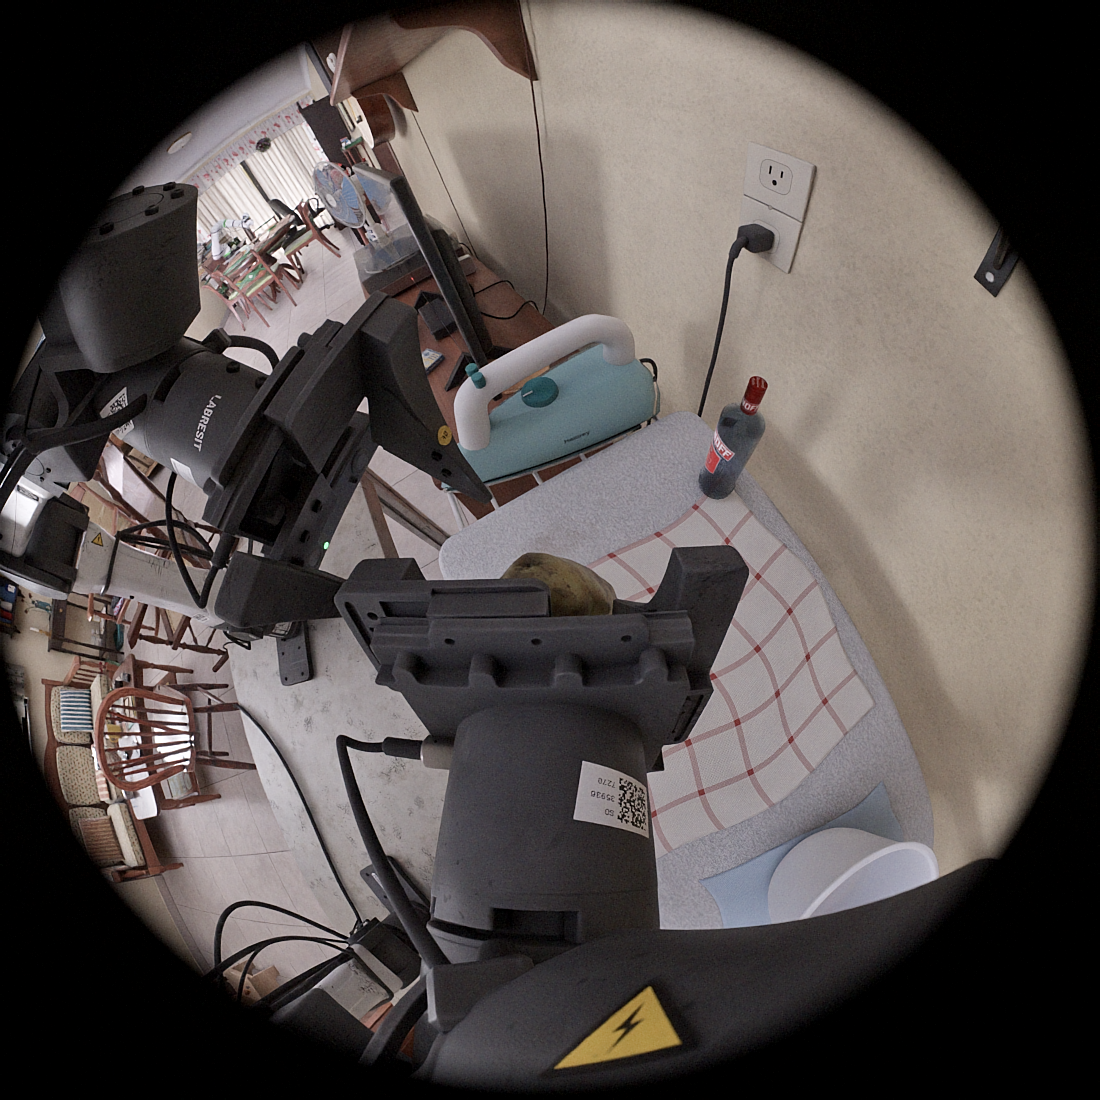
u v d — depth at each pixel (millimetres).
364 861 333
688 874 235
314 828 352
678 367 518
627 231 394
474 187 703
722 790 260
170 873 977
